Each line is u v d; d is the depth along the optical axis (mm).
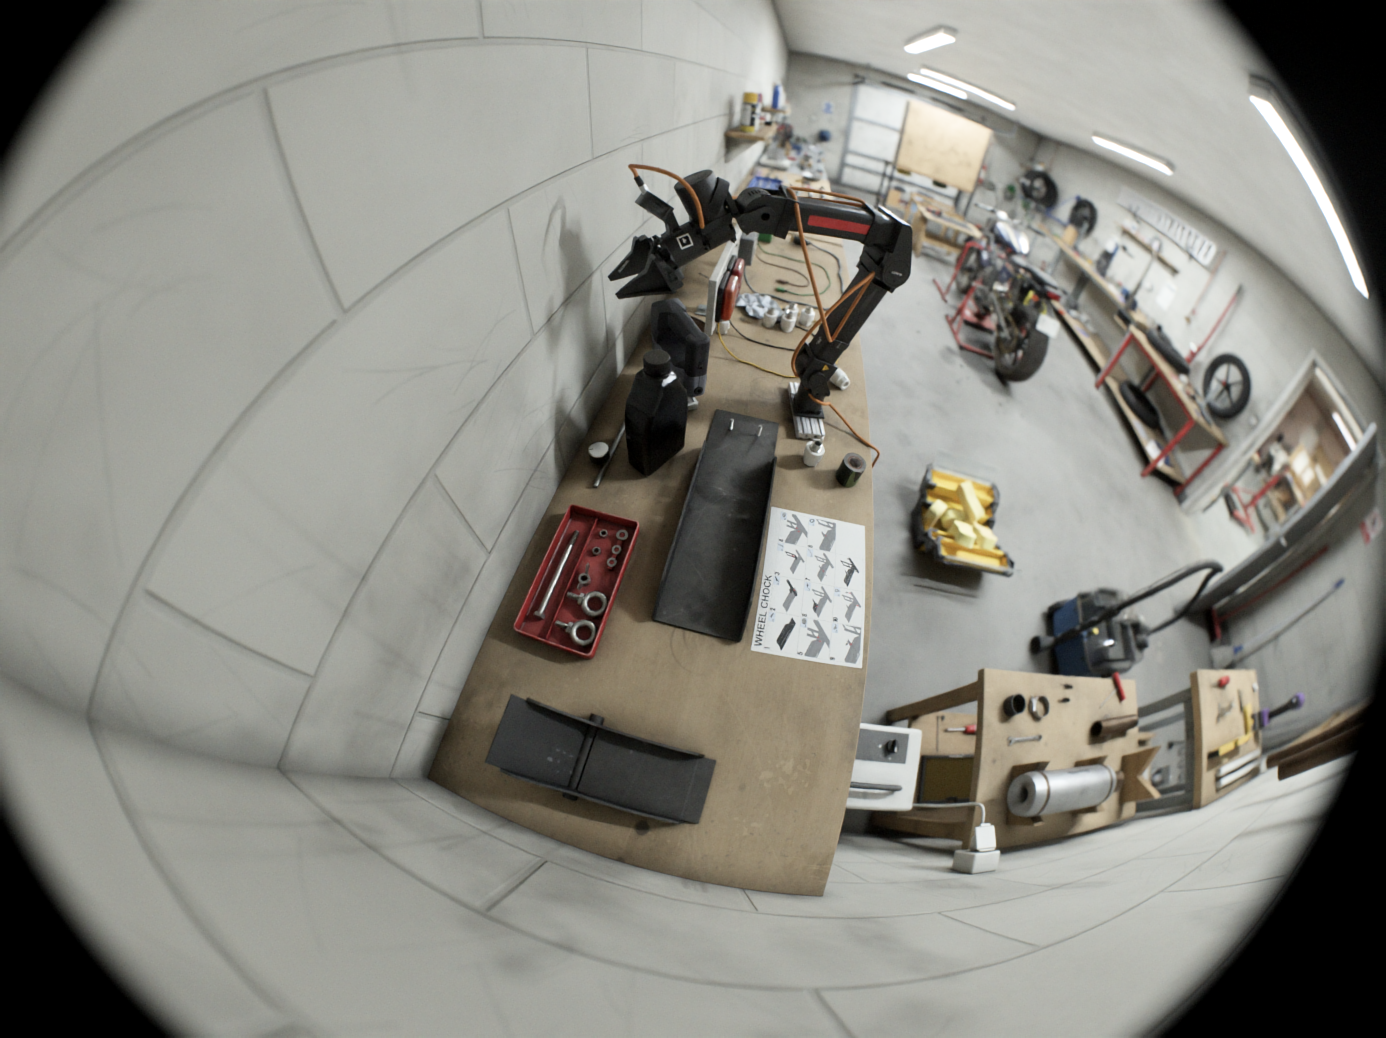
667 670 578
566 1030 79
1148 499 1863
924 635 1451
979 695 790
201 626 157
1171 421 1985
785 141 2951
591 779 465
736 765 494
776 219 513
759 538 690
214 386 154
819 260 1429
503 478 568
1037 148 3635
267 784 174
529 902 222
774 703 546
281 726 223
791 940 228
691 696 555
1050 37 558
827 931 247
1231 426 1192
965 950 150
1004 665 1334
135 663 97
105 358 71
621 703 547
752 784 477
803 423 848
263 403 196
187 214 92
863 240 537
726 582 658
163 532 128
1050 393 2504
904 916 268
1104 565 1572
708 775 483
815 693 552
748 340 1057
